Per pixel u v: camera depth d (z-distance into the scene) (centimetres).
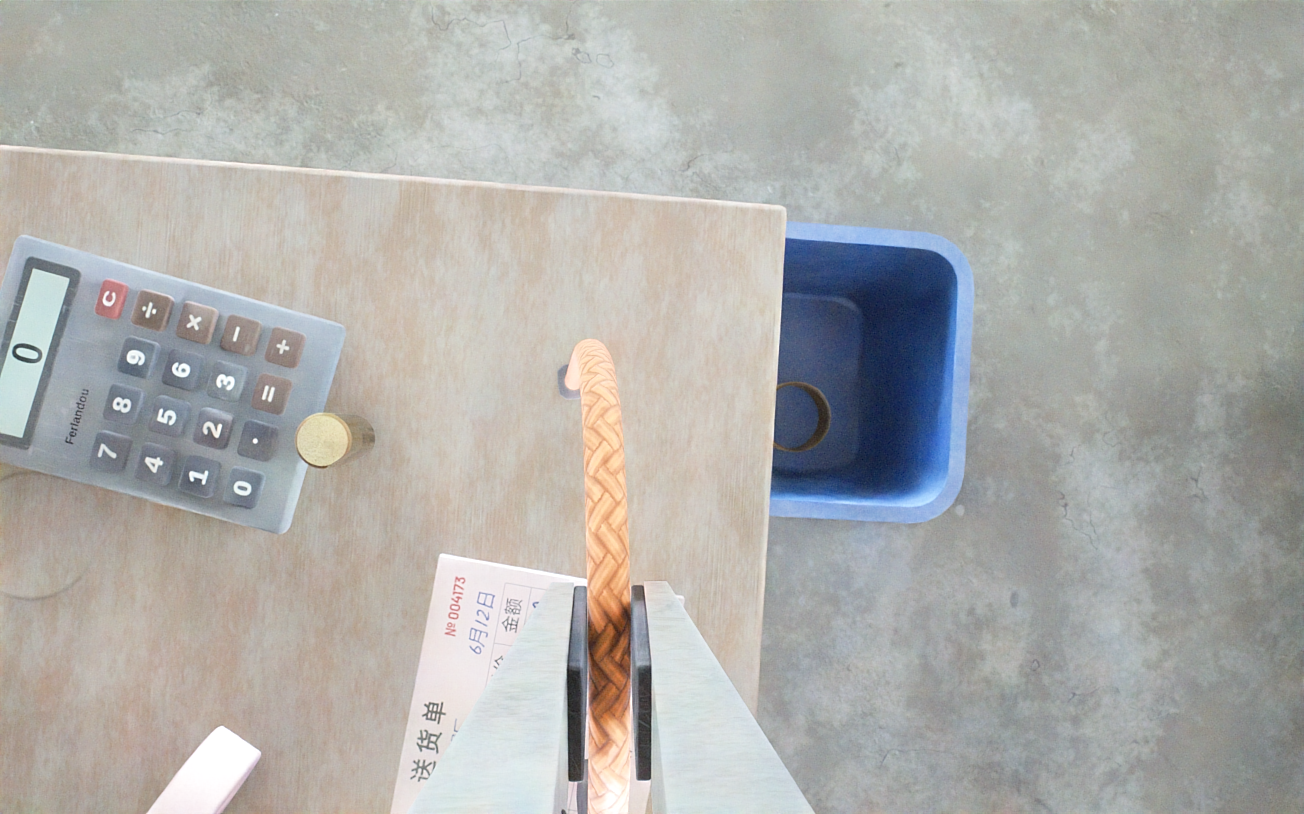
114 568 58.9
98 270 57.5
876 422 133.3
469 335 60.7
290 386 58.1
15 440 56.6
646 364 61.5
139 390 57.3
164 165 59.6
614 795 17.6
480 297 60.8
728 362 61.9
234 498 57.7
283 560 59.7
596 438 18.0
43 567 58.6
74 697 58.6
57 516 58.8
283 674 59.5
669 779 11.5
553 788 11.3
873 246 112.7
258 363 58.4
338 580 59.9
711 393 61.8
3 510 58.5
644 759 15.0
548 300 61.1
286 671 59.6
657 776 13.0
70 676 58.6
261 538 59.6
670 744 12.3
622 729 17.2
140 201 59.4
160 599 59.1
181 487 57.4
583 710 15.1
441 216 60.7
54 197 59.1
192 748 59.1
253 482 57.8
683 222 61.8
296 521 59.8
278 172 60.1
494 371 60.8
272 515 58.3
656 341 61.6
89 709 58.7
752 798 11.1
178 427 57.4
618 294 61.5
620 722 17.2
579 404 61.2
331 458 51.1
